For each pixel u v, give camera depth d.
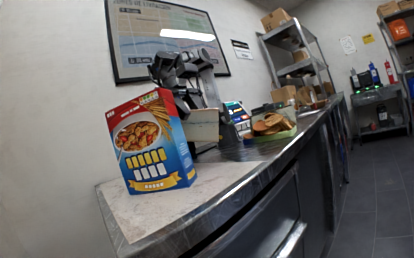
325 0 2.005
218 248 0.220
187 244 0.185
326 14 2.099
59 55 0.599
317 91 2.008
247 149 0.516
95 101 0.690
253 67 1.578
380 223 0.636
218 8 1.451
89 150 0.640
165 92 0.345
